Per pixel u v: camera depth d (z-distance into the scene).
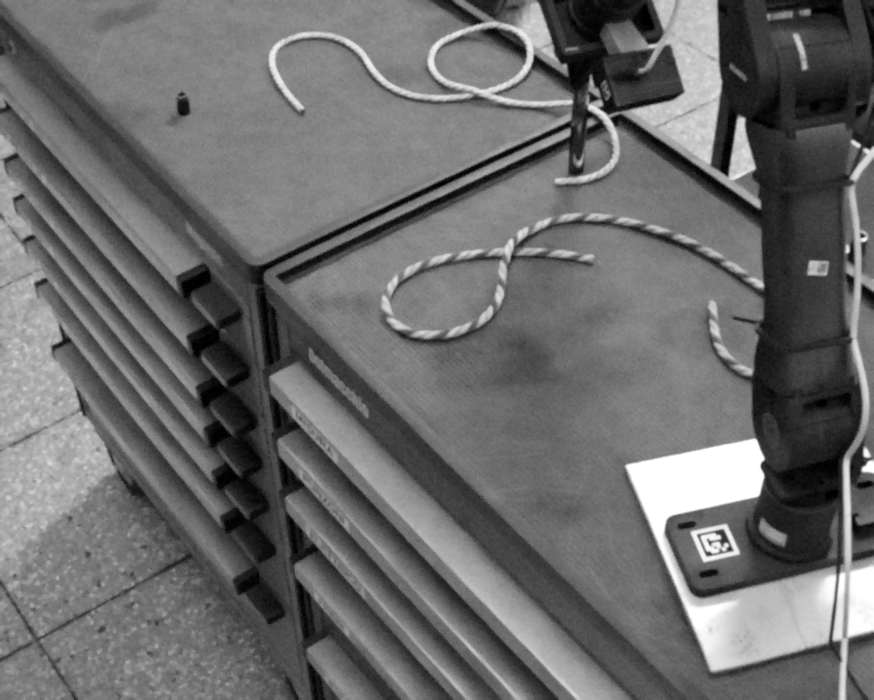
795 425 0.971
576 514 1.107
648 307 1.275
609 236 1.346
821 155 0.904
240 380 1.450
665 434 1.166
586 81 1.335
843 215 0.931
